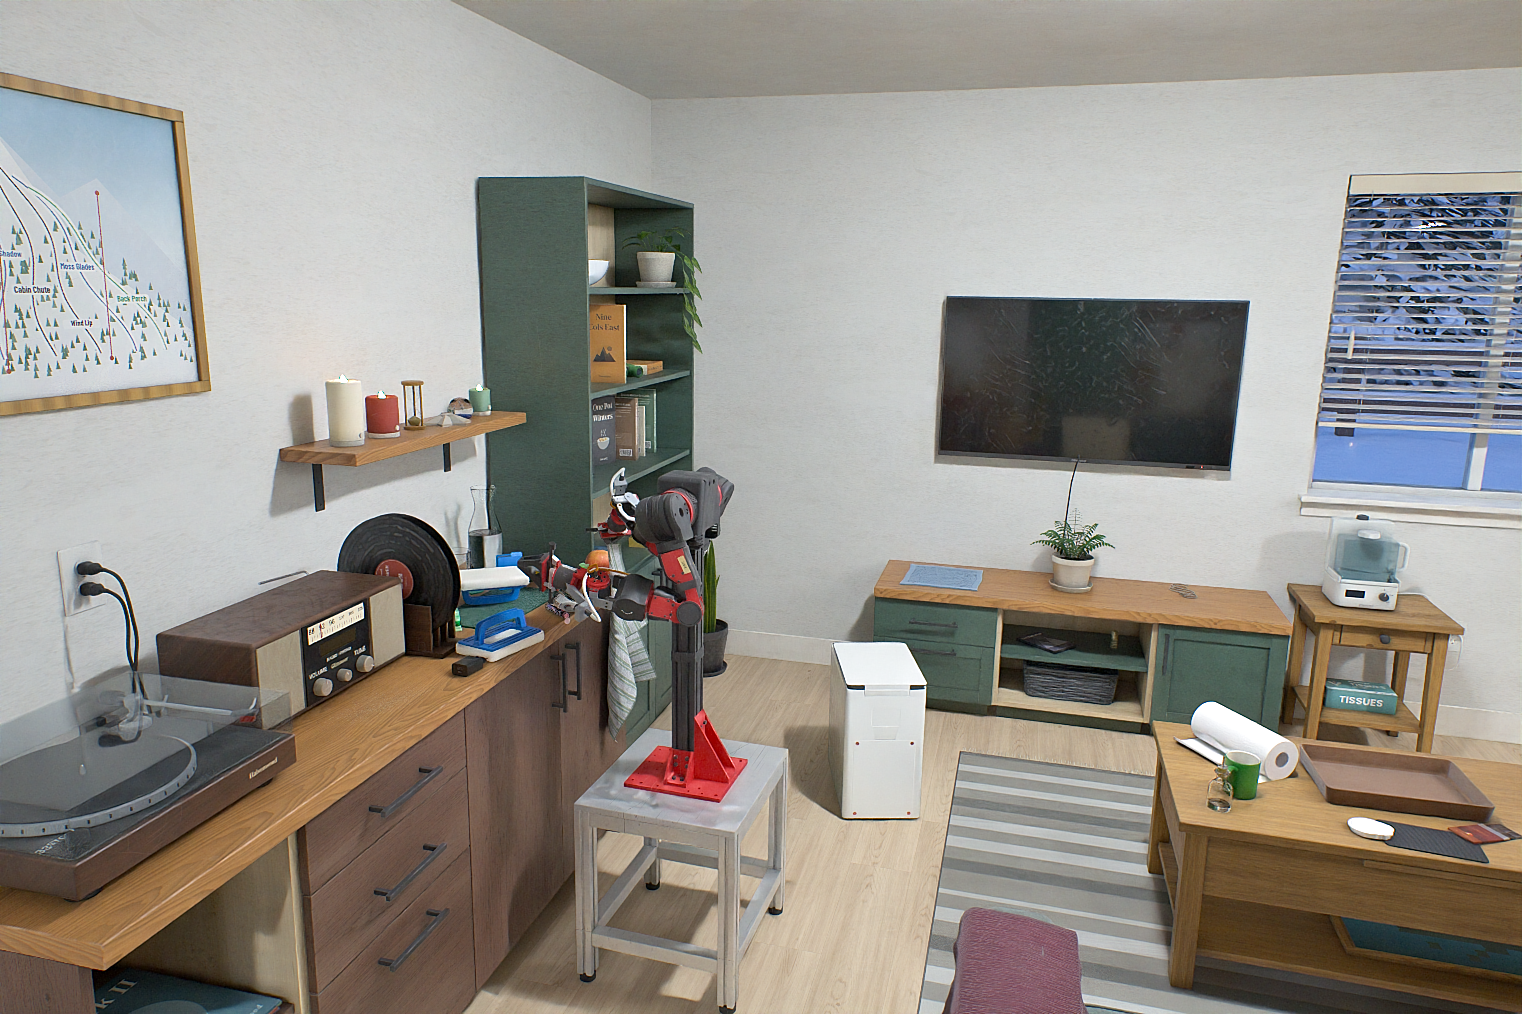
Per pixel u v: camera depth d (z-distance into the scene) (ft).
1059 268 13.315
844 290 14.083
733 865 7.637
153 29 6.372
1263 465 13.150
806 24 10.014
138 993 5.795
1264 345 12.876
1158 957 8.677
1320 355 12.738
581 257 9.853
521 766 8.110
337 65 7.998
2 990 4.559
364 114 8.345
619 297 13.225
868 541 14.695
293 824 5.447
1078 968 5.562
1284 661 12.188
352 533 7.689
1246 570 13.452
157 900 4.658
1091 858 10.144
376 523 7.617
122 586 6.062
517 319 10.153
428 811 6.844
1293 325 12.749
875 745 10.612
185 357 6.714
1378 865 7.654
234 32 6.989
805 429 14.611
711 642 14.515
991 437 13.732
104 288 6.110
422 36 9.038
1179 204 12.811
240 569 7.357
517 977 8.310
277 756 5.659
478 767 7.449
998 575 13.881
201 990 5.820
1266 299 12.769
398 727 6.453
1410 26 9.901
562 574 7.507
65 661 6.073
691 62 11.816
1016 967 5.467
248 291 7.252
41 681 5.936
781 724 13.115
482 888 7.639
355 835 6.093
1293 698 13.331
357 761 5.996
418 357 9.288
